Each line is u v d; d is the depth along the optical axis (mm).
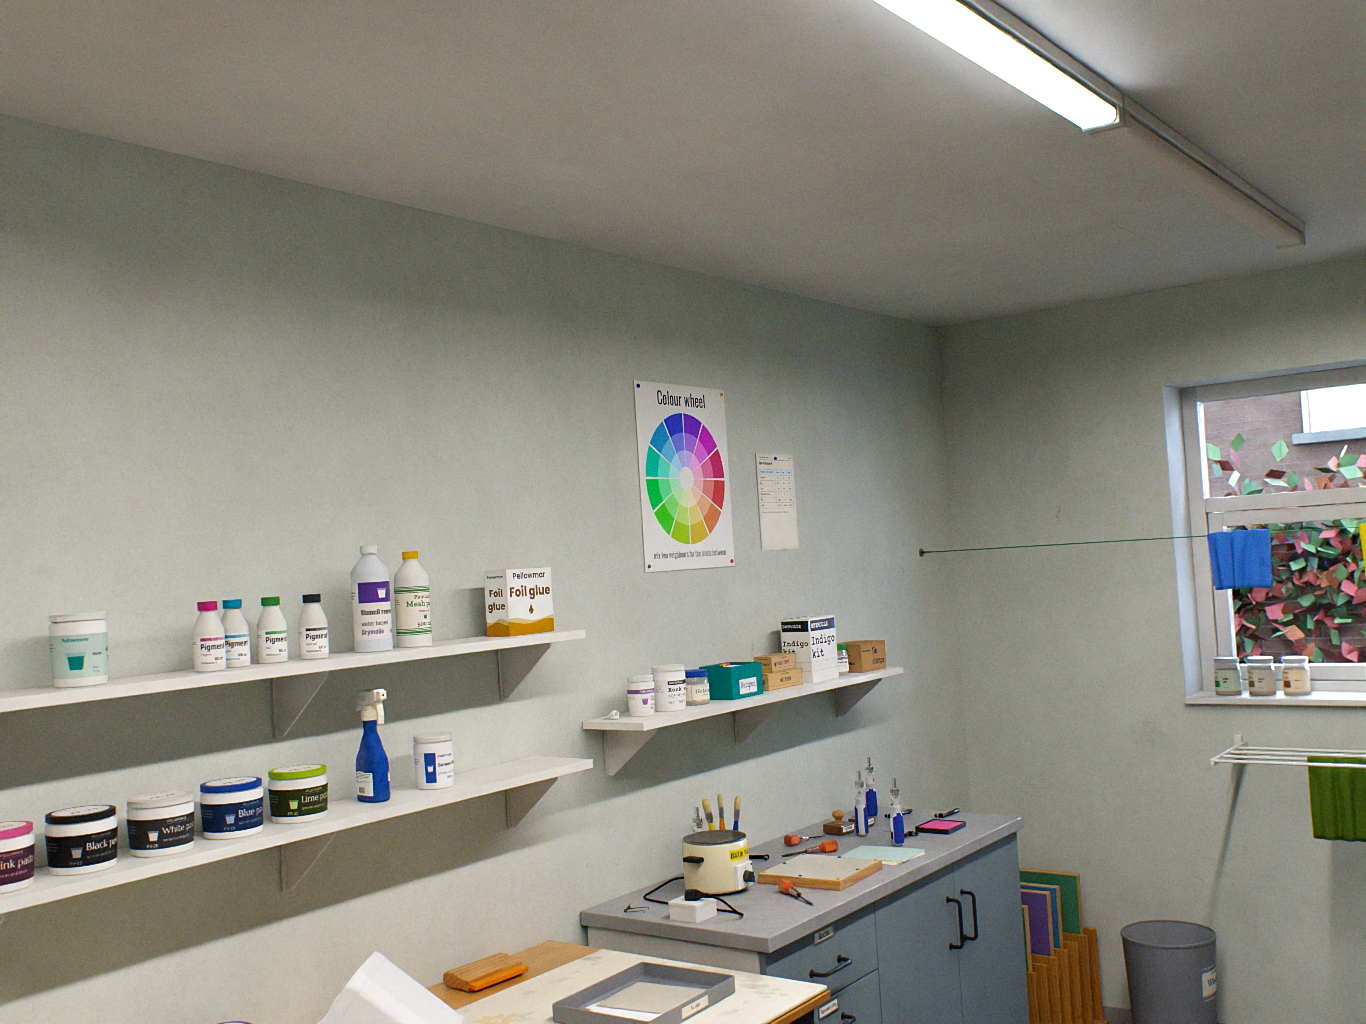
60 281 2354
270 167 2679
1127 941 4401
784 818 4062
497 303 3227
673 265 3795
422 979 2893
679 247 3582
